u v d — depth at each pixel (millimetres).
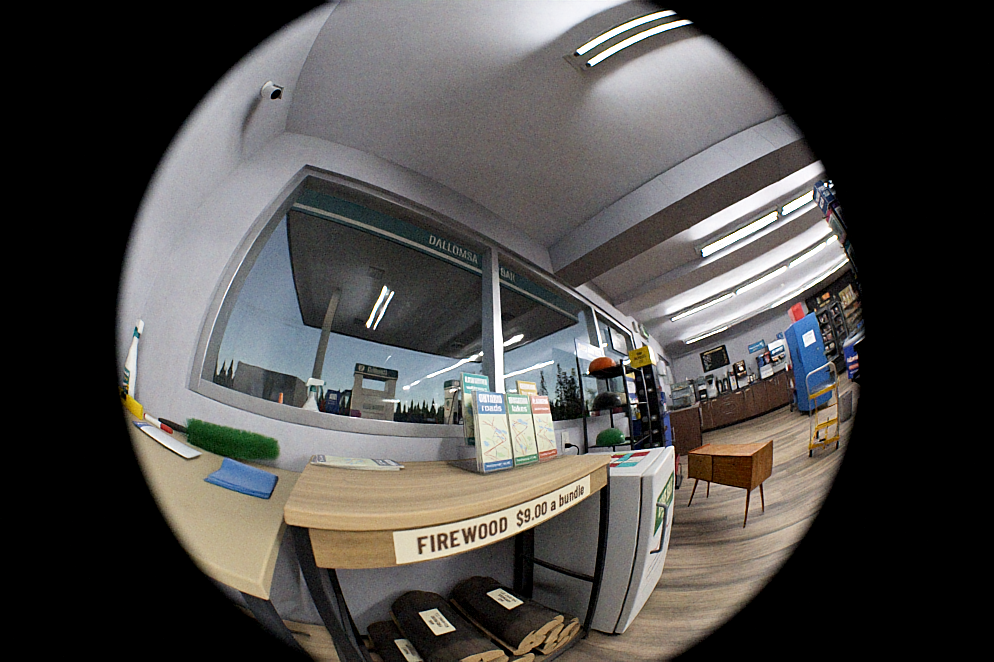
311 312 6115
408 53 387
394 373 5280
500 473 495
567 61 438
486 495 322
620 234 1225
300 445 436
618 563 391
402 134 851
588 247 1419
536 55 438
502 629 232
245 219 430
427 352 9926
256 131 319
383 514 204
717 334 3781
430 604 319
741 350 3579
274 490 227
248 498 147
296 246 3439
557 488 401
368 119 708
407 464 562
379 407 4778
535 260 1559
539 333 8205
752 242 1063
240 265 433
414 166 1067
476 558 589
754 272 1568
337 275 4582
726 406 3339
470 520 270
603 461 533
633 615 214
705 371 4461
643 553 351
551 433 725
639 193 1103
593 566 447
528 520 329
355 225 3306
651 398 1424
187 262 232
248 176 418
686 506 1062
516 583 582
